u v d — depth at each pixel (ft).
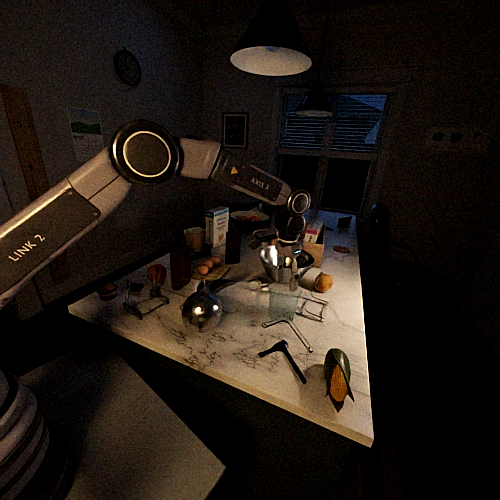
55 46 6.051
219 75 11.272
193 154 1.076
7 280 0.877
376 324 7.129
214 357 2.090
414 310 7.927
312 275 3.626
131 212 9.298
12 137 5.632
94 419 1.701
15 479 1.089
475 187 8.968
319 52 9.501
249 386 1.865
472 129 8.468
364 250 11.253
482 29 7.660
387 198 10.203
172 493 1.366
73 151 6.927
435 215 9.733
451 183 9.206
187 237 3.800
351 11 8.575
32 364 5.140
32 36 5.609
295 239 1.625
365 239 11.079
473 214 9.247
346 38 9.041
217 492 2.829
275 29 2.223
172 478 1.428
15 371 4.963
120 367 2.105
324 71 9.577
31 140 5.927
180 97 10.550
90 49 6.814
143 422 1.703
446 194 9.375
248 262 3.901
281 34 2.217
